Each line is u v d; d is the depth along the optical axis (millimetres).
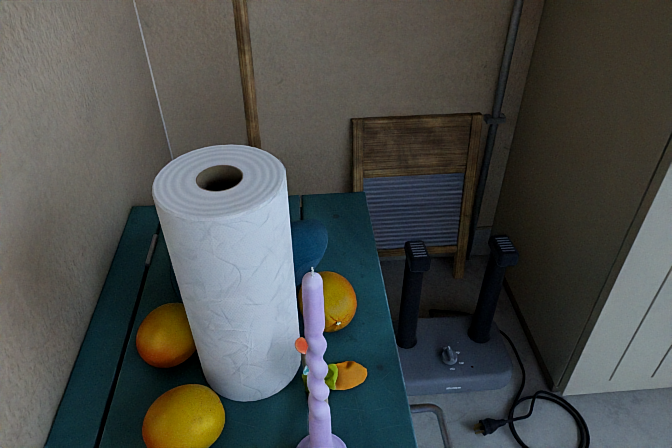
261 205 458
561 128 1018
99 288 760
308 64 1104
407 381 1109
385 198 1291
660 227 799
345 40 1078
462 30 1085
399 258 1484
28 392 557
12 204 547
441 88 1164
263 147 1222
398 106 1183
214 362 580
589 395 1147
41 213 606
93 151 767
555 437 1073
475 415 1112
